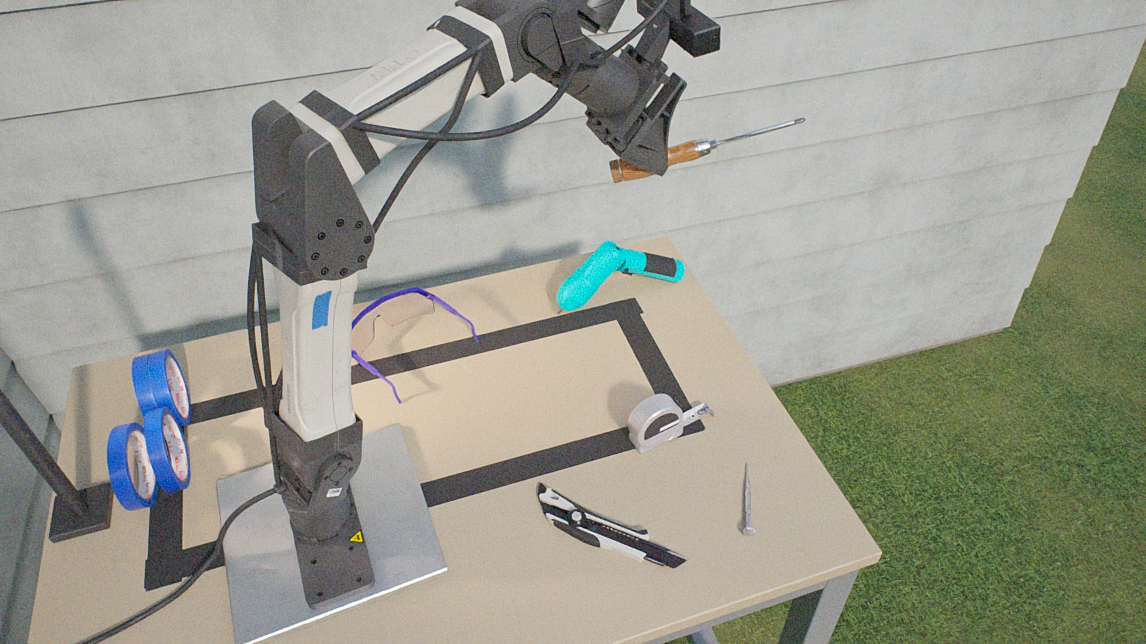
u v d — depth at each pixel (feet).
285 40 4.121
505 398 3.460
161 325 5.013
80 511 3.008
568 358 3.626
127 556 2.934
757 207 5.831
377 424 3.364
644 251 4.171
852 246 6.448
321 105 2.116
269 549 2.906
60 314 4.776
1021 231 6.934
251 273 2.372
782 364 7.189
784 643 3.559
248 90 4.249
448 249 5.285
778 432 3.311
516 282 4.005
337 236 2.175
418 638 2.701
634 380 3.526
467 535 2.981
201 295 4.968
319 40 4.169
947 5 5.182
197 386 3.528
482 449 3.265
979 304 7.488
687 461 3.211
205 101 4.220
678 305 3.871
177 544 2.966
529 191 5.158
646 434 3.168
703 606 2.772
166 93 4.110
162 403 3.154
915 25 5.204
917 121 5.734
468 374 3.562
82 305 4.782
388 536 2.939
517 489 3.124
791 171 5.720
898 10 5.099
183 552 2.942
